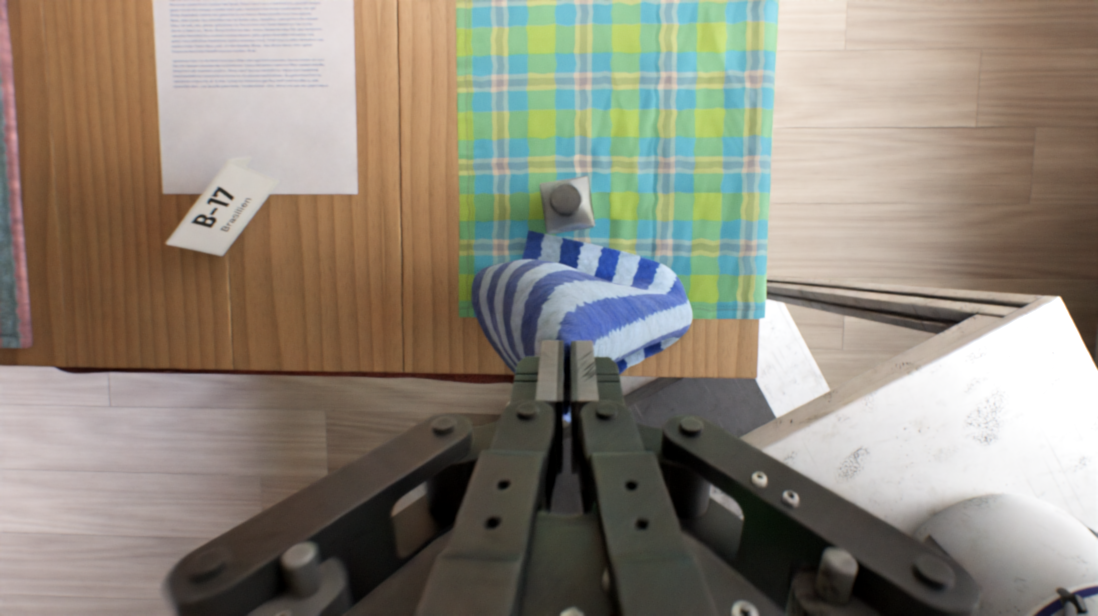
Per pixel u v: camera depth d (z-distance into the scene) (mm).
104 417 1489
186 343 471
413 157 449
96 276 469
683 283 447
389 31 441
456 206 451
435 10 438
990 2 1300
